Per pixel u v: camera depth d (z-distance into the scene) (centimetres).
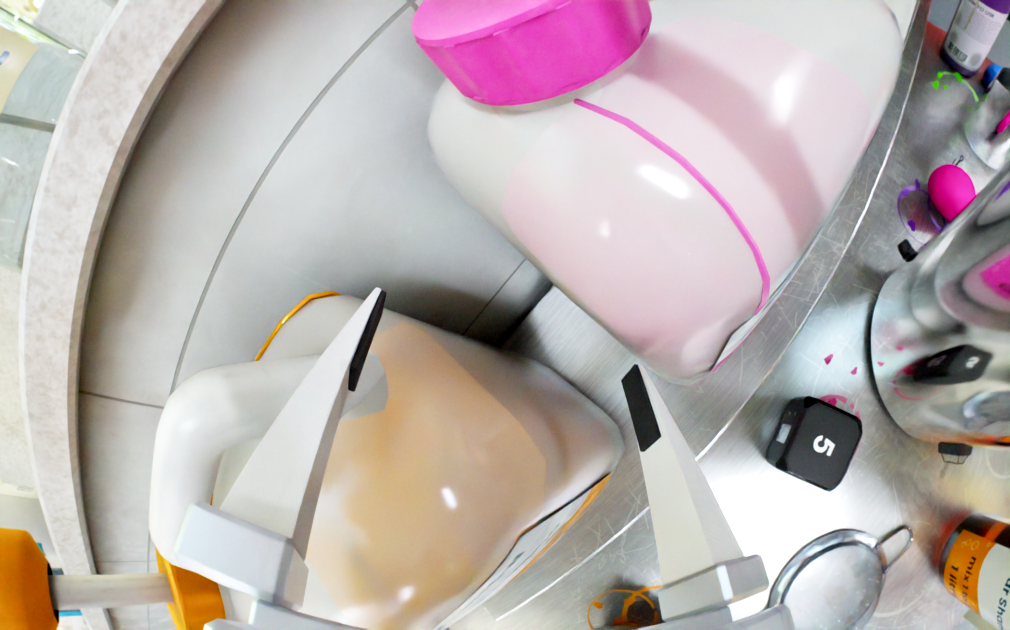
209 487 6.9
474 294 28.0
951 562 11.2
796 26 5.4
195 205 10.7
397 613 7.7
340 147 14.3
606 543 25.4
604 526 25.9
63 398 6.3
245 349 16.4
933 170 21.9
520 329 33.7
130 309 10.0
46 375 5.4
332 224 16.5
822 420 20.1
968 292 9.8
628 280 7.2
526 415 14.9
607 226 6.8
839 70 5.4
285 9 8.6
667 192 6.3
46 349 5.3
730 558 7.1
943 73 20.8
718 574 6.5
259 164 12.0
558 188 7.0
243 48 8.5
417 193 19.0
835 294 26.3
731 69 5.7
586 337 30.9
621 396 28.4
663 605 7.4
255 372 7.8
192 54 7.1
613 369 29.3
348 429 9.5
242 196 12.2
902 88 21.0
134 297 10.0
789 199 6.2
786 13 5.5
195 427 6.1
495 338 34.1
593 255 7.2
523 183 7.4
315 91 11.8
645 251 6.7
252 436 7.4
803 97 5.6
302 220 15.1
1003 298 7.0
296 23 9.3
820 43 5.3
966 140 19.2
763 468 25.7
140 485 13.5
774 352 24.0
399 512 8.2
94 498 10.3
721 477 27.2
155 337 11.7
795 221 6.5
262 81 9.9
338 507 8.3
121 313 9.7
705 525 7.9
